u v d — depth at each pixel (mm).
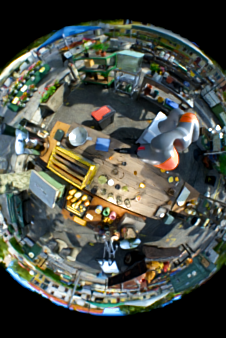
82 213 1068
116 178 973
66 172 871
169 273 1005
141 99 1775
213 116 1662
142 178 966
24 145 551
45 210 1903
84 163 804
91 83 1789
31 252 1164
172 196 962
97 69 1147
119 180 972
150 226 1844
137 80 1408
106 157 970
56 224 1906
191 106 927
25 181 1463
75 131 928
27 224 1906
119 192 975
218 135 1062
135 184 970
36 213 1922
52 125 1842
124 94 1782
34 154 773
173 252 1191
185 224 1820
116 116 1804
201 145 1595
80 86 1798
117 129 1811
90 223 1076
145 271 730
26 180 1504
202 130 1482
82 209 1066
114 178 974
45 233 1806
